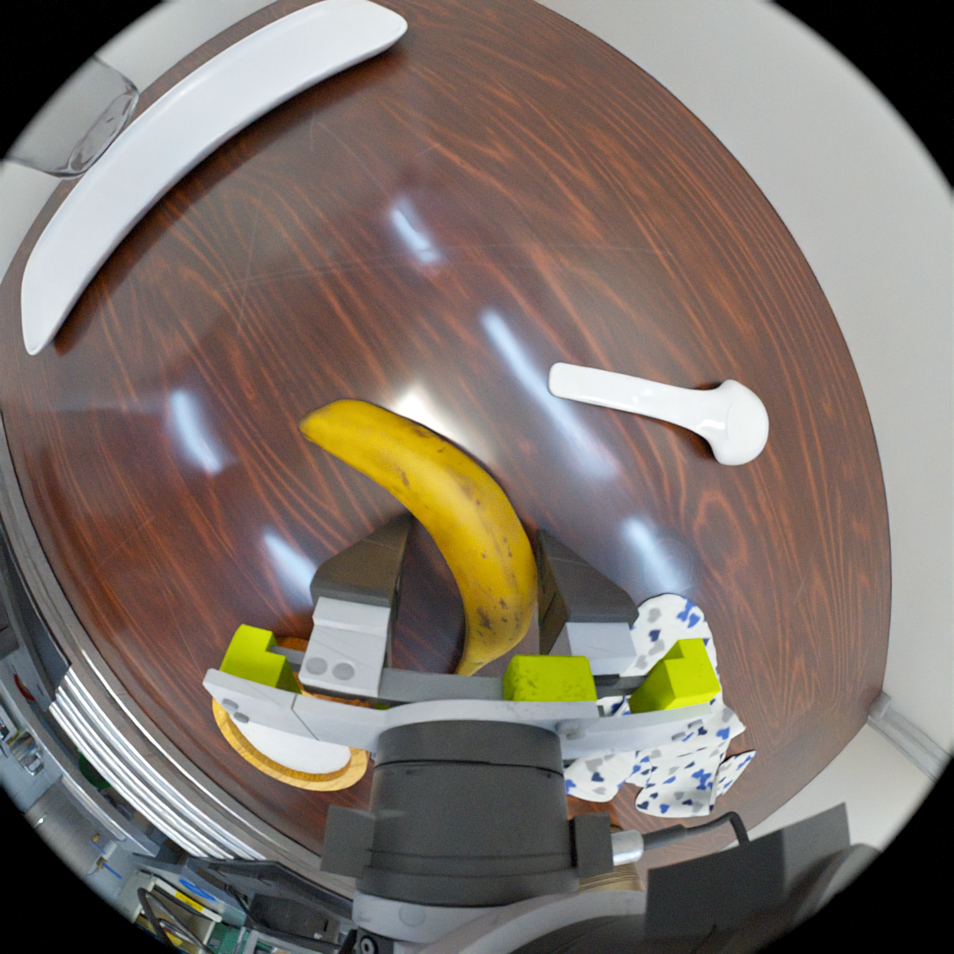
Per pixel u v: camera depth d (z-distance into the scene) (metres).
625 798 0.212
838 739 0.228
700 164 0.156
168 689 0.194
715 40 0.076
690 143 0.154
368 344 0.170
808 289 0.166
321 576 0.114
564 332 0.170
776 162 0.126
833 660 0.204
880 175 0.060
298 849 0.212
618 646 0.109
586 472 0.178
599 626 0.115
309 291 0.165
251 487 0.177
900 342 0.118
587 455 0.178
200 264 0.160
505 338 0.170
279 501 0.178
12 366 0.158
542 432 0.176
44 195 0.124
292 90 0.130
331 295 0.166
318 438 0.156
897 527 0.178
